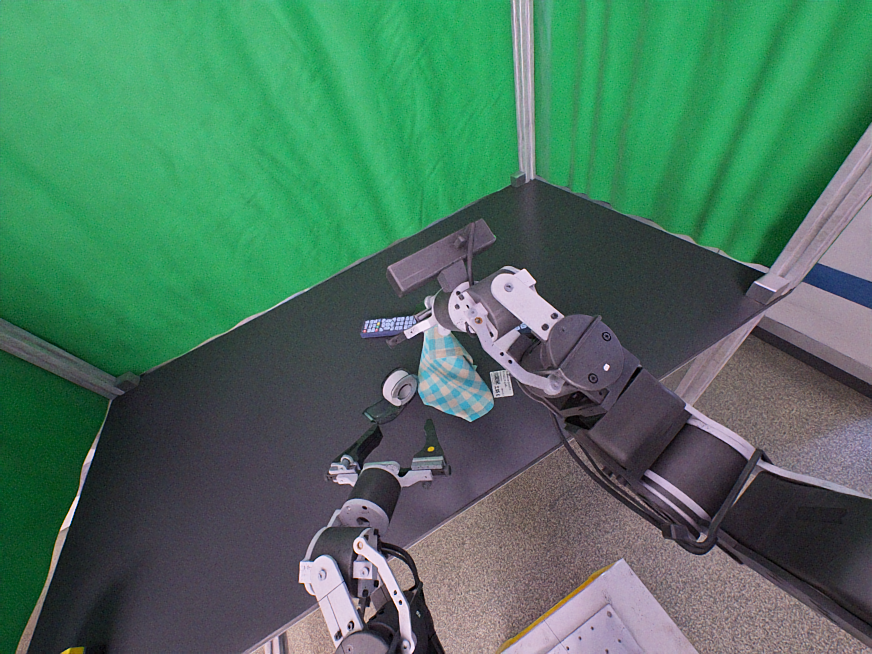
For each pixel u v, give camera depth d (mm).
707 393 1265
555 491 1182
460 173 1017
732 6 489
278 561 514
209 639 469
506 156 1039
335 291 965
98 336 840
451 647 984
